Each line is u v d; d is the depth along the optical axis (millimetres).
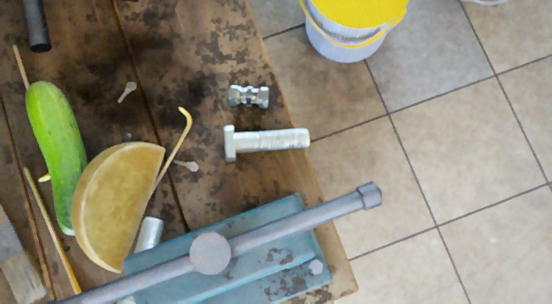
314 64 1535
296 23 1563
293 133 586
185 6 641
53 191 557
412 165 1472
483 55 1548
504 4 1586
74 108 611
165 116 609
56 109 565
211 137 605
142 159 562
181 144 603
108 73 620
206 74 622
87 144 601
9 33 630
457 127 1498
